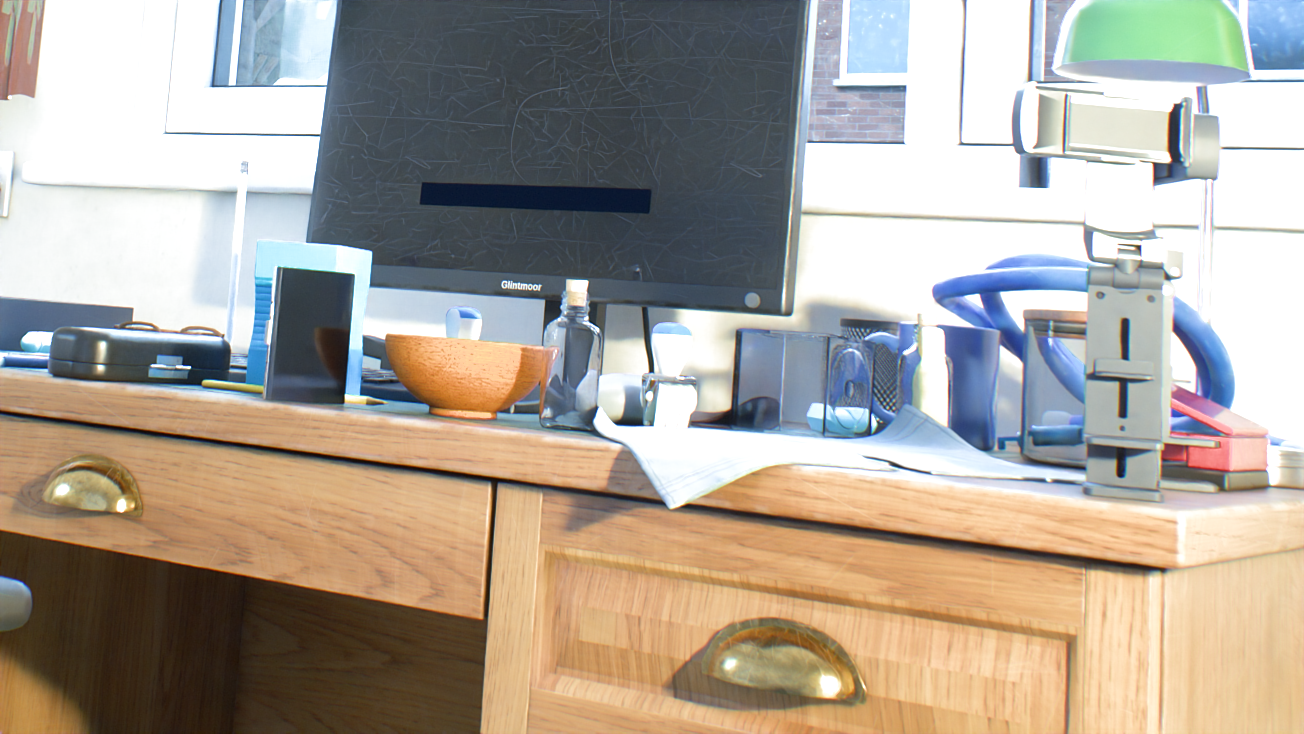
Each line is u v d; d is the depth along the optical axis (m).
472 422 1.367
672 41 1.860
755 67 1.802
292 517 1.404
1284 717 1.271
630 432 1.321
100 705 2.016
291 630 2.150
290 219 2.355
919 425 1.445
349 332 1.473
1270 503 1.189
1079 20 1.476
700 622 1.211
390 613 2.079
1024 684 1.093
